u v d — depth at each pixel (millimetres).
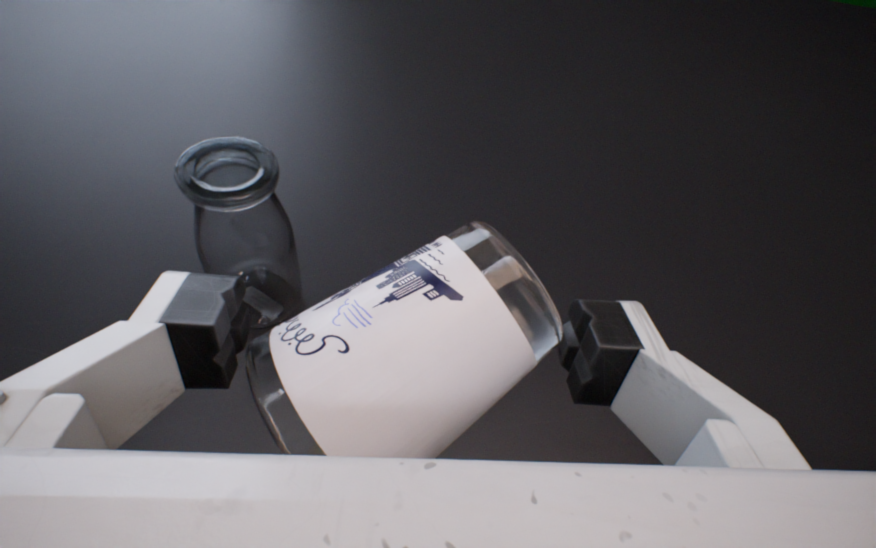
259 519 51
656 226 411
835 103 603
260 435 259
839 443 312
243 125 406
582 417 295
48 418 65
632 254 386
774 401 324
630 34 629
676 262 389
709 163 480
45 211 324
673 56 610
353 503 53
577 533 53
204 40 471
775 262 407
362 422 89
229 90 431
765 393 327
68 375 72
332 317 98
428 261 102
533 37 582
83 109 387
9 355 264
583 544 53
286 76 457
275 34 497
